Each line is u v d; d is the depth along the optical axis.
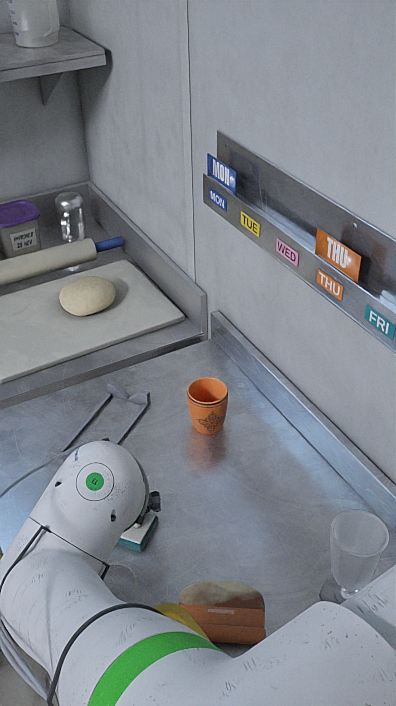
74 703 0.508
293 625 0.469
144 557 1.092
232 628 0.969
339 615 0.459
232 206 1.240
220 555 1.091
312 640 0.444
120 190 1.833
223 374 1.443
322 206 1.052
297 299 1.206
